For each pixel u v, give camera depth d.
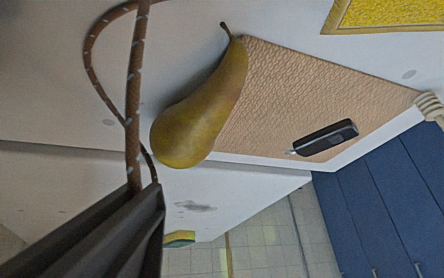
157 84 0.210
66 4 0.147
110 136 0.268
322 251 2.031
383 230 1.624
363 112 0.270
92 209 0.071
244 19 0.167
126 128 0.084
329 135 0.282
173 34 0.171
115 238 0.063
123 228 0.067
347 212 1.902
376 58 0.209
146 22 0.104
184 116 0.189
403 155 1.570
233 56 0.168
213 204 0.516
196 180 0.397
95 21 0.158
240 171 0.393
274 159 0.359
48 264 0.051
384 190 1.654
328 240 2.115
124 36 0.168
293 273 1.827
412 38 0.195
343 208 1.942
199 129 0.190
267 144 0.310
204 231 0.737
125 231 0.069
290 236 1.990
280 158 0.349
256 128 0.276
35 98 0.209
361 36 0.188
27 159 0.291
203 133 0.192
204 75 0.206
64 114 0.230
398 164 1.591
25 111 0.221
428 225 1.391
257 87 0.219
